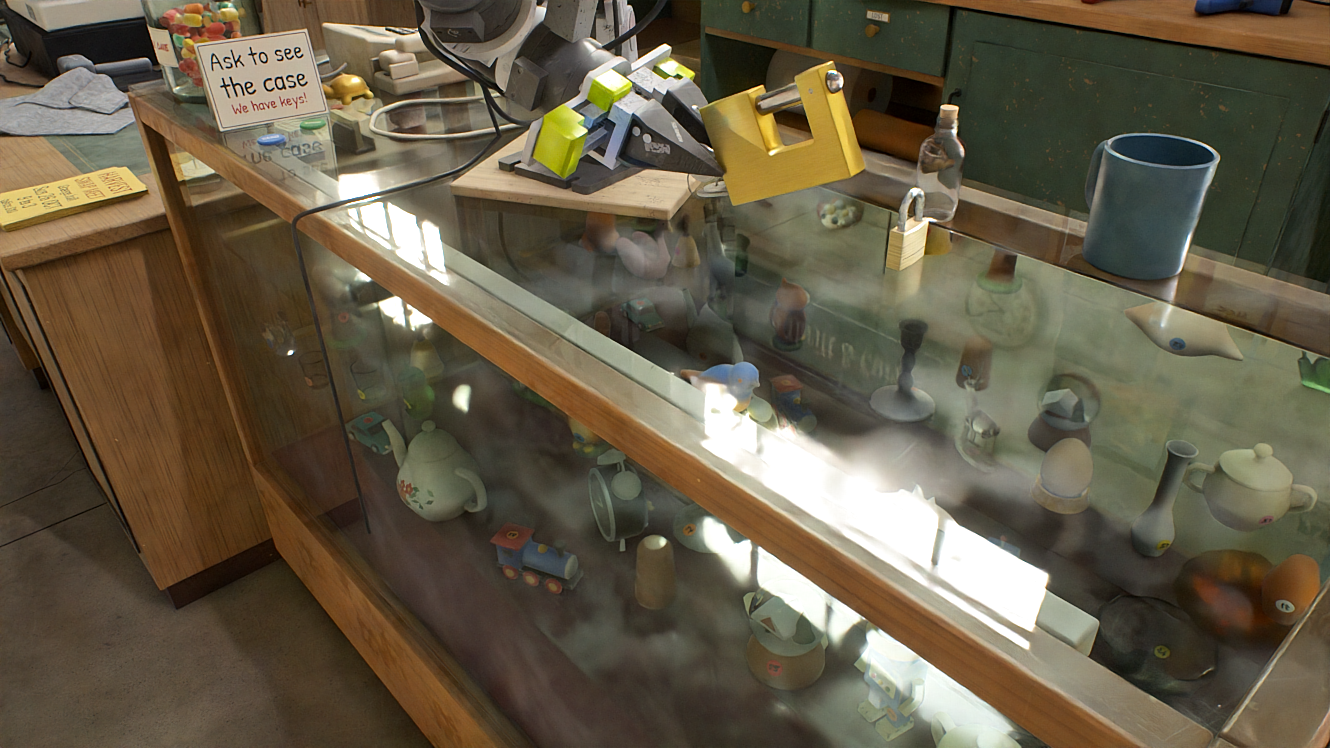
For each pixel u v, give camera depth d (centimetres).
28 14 212.7
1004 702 45.2
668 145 54.8
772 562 140.7
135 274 146.8
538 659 125.3
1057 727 43.2
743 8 254.7
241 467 172.4
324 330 172.8
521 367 70.7
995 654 44.7
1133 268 74.4
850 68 267.4
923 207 77.0
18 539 194.7
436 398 179.2
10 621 175.1
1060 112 201.5
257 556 183.8
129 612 176.4
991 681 45.3
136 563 187.6
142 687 161.6
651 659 124.9
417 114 168.8
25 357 236.3
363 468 161.2
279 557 187.4
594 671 123.4
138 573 185.2
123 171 156.1
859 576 49.9
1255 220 181.0
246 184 105.4
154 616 175.4
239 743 151.7
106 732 153.9
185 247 142.1
